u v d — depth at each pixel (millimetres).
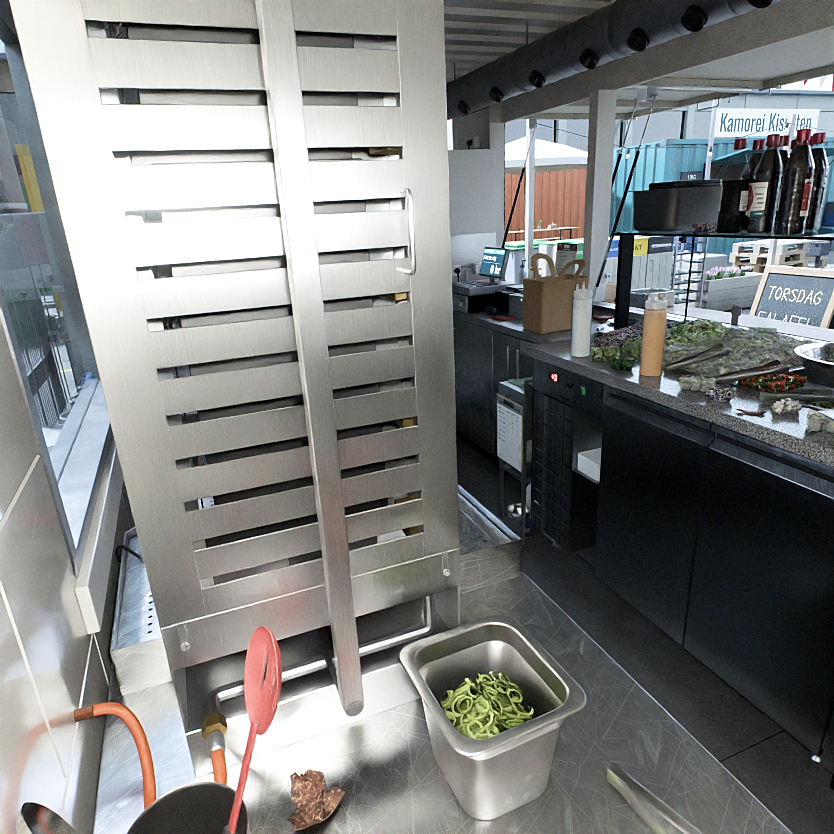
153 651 868
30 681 606
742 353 1909
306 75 547
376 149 658
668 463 1820
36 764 580
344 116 569
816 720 1495
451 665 745
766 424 1477
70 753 691
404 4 559
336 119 567
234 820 543
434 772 726
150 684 882
